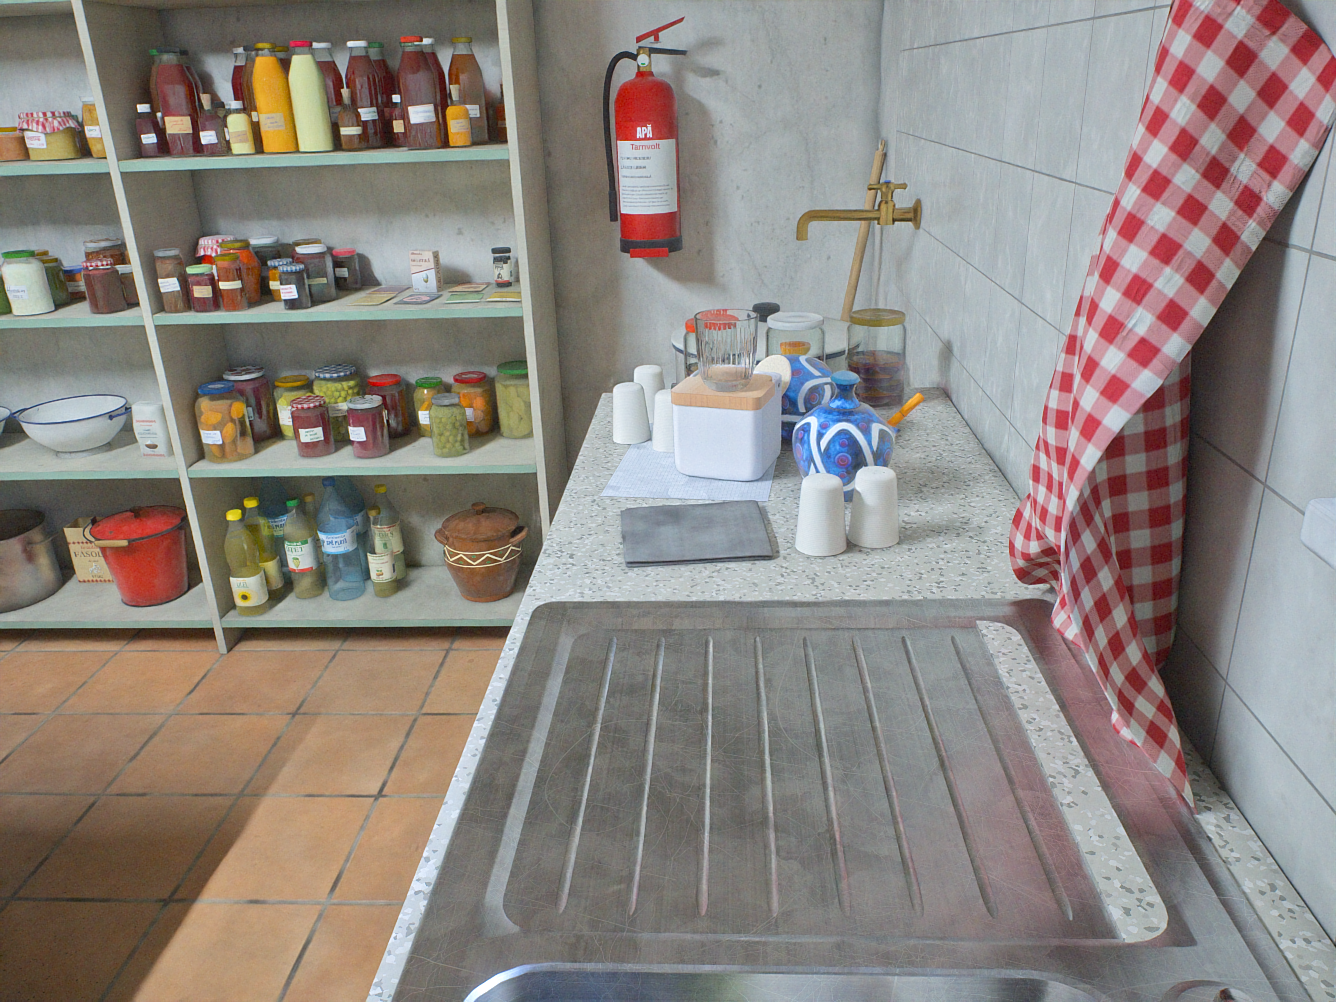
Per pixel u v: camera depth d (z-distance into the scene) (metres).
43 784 2.230
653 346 2.682
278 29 2.442
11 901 1.906
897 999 0.596
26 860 2.008
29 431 2.574
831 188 2.511
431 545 2.939
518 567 2.737
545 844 0.709
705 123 2.469
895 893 0.655
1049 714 0.824
